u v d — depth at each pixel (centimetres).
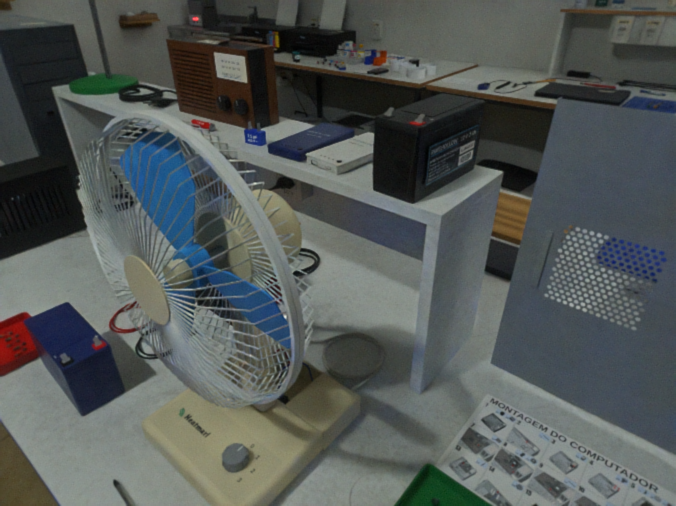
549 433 64.0
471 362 75.4
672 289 53.6
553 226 59.7
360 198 61.2
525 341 68.3
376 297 90.2
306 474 59.3
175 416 62.2
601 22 251.1
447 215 55.2
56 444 63.6
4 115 130.7
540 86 245.4
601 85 240.5
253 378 59.3
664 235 52.2
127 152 45.5
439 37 310.7
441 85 251.4
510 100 228.7
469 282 69.9
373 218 82.0
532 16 270.7
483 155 324.1
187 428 60.6
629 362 59.7
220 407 63.3
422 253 78.0
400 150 54.4
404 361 75.7
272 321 42.1
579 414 66.7
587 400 65.3
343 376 72.4
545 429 64.5
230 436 59.5
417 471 59.5
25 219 104.0
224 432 60.0
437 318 64.6
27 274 98.5
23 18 132.5
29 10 333.3
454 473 59.1
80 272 98.8
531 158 303.6
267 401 46.0
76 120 116.7
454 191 59.5
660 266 53.6
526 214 115.6
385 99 357.4
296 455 57.2
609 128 52.0
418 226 76.2
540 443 62.7
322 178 64.3
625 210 53.8
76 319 71.1
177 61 87.1
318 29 342.1
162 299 41.9
